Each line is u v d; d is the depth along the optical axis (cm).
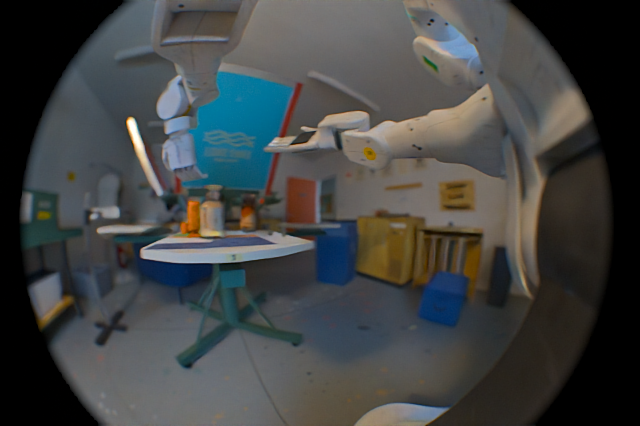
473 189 158.1
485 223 146.8
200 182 65.0
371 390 56.7
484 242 147.6
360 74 143.2
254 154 70.3
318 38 92.5
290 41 95.1
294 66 133.5
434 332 95.9
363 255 243.7
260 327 105.6
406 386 53.8
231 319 105.0
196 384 46.6
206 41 8.7
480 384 5.5
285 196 447.4
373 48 98.8
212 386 49.7
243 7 5.8
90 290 54.2
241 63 115.9
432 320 110.8
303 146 39.5
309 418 41.1
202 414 29.2
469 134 13.1
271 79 50.8
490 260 138.2
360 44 96.2
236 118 55.9
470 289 131.6
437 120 17.4
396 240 196.9
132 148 197.2
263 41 90.4
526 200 7.2
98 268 82.2
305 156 454.0
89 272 69.6
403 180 256.5
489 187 138.5
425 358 71.6
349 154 34.7
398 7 40.3
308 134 41.3
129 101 89.2
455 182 180.2
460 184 161.9
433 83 126.3
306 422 38.5
